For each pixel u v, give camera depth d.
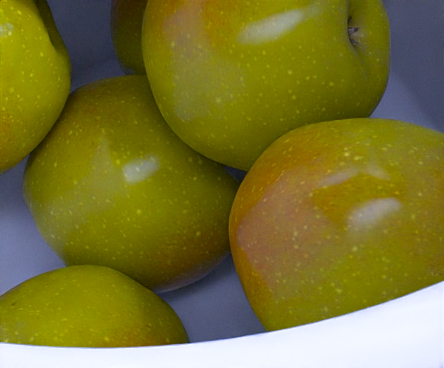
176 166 0.414
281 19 0.370
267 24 0.370
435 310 0.184
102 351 0.185
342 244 0.335
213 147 0.392
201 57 0.375
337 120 0.358
